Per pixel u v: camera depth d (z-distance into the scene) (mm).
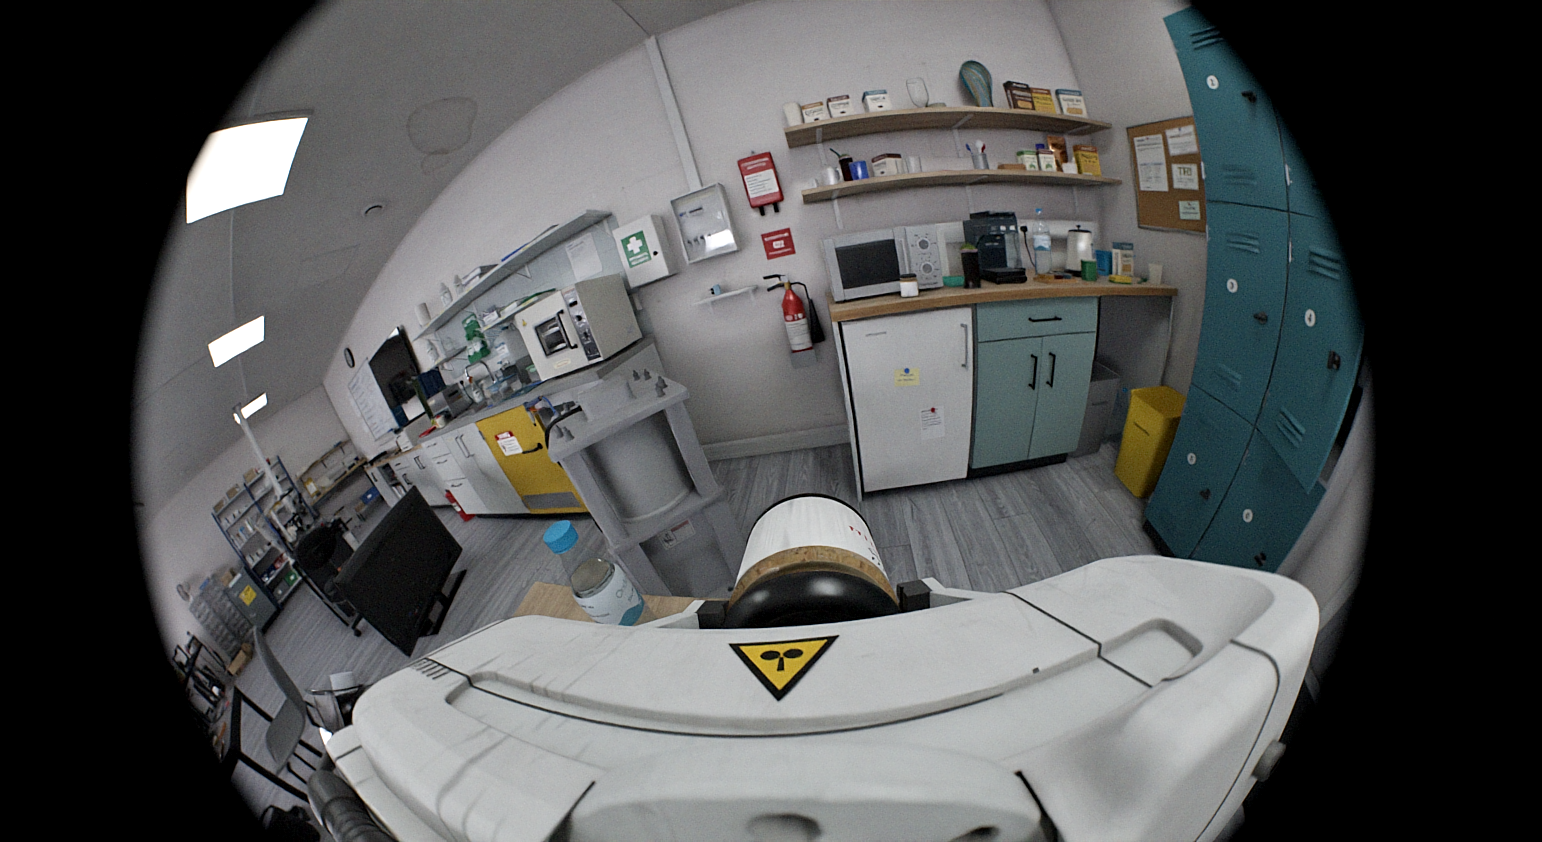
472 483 2102
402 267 1849
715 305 1785
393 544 1300
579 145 1348
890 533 1358
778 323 1784
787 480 1885
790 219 1483
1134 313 998
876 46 889
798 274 1627
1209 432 462
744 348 1892
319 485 2948
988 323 1046
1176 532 605
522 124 1257
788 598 95
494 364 2173
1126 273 872
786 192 1411
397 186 1071
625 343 1667
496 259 1771
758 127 1243
